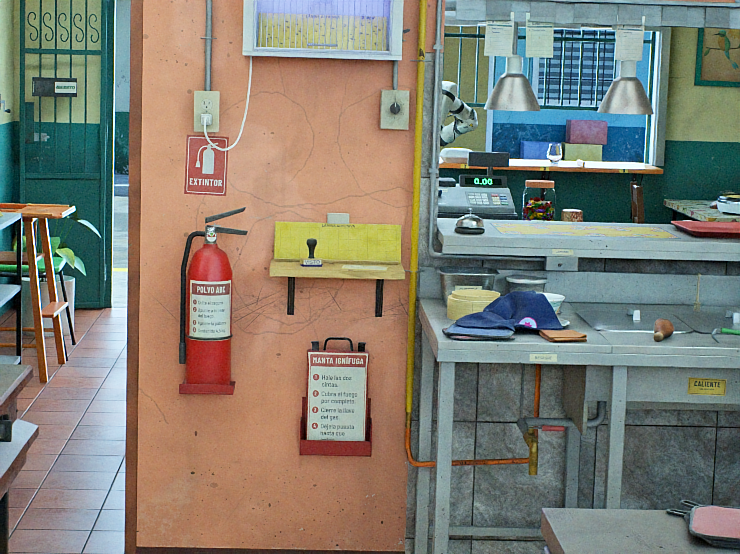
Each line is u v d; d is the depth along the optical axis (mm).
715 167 9991
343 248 4751
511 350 4110
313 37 4578
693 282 4816
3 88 9427
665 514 2606
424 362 4766
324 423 4796
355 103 4727
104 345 8728
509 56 4713
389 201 4769
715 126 9957
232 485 4864
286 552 4897
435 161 4738
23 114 9596
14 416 3771
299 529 4889
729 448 4907
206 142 4725
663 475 4910
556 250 4634
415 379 4842
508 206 5947
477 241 4623
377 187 4762
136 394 4816
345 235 4759
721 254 4654
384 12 4688
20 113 9590
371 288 4801
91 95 9789
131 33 4676
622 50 4723
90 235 9813
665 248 4646
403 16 4699
